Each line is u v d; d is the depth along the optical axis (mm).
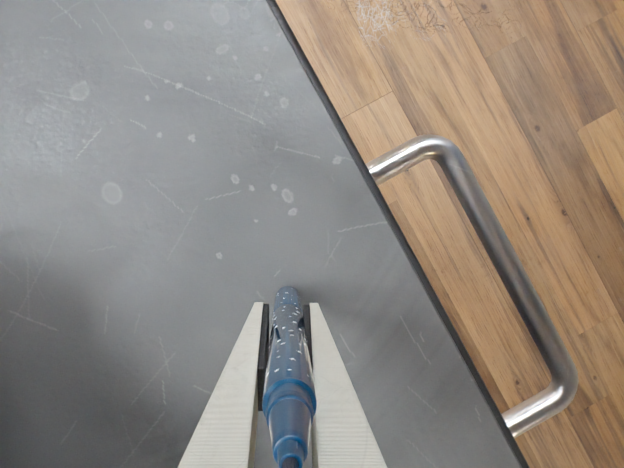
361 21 981
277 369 109
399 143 989
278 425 86
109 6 219
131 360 222
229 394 131
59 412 222
